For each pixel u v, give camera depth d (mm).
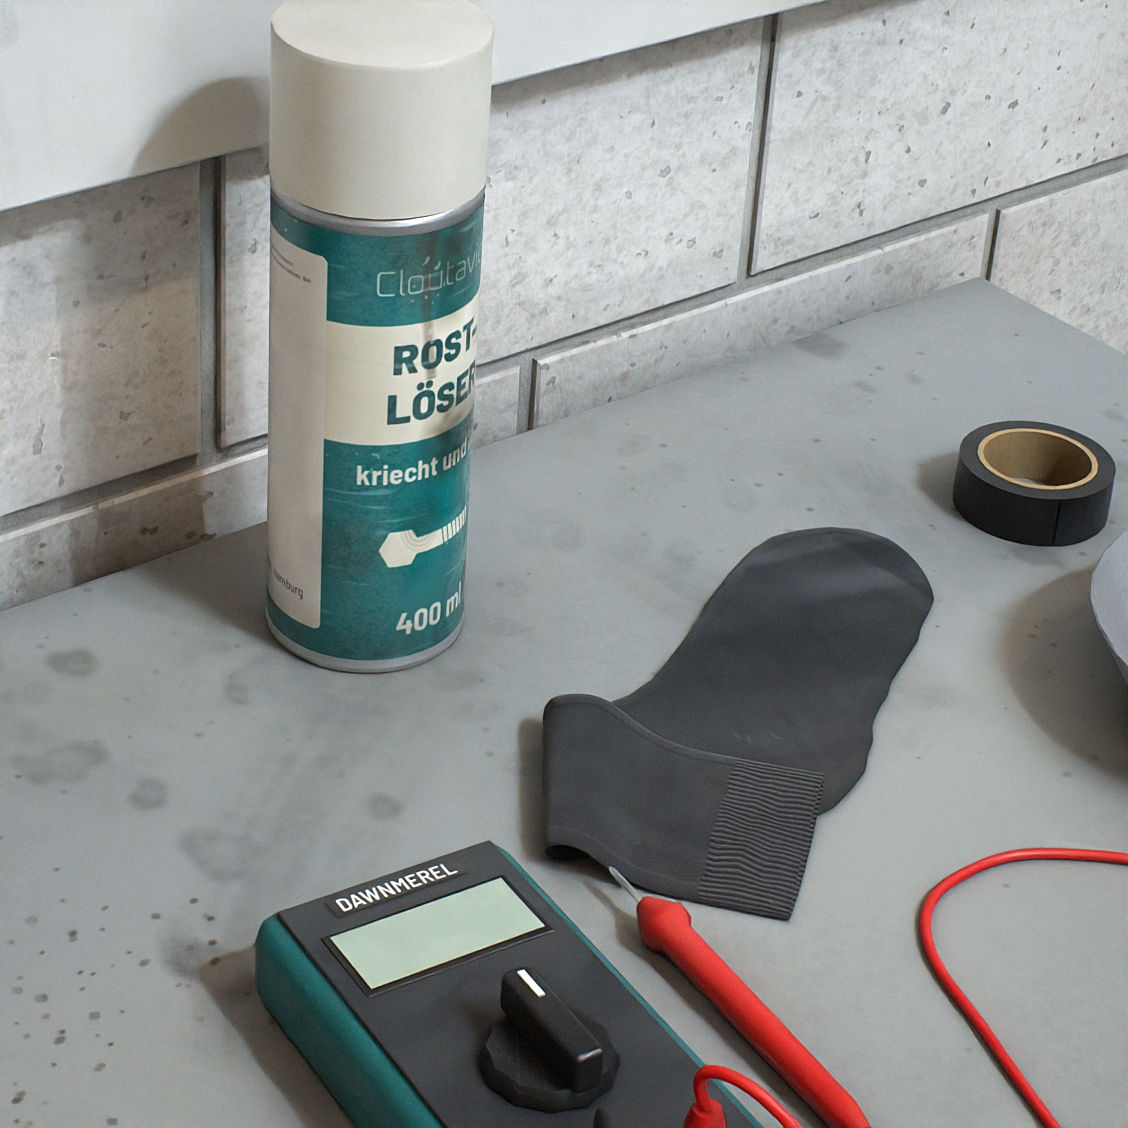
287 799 814
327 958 707
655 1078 673
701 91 1021
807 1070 708
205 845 794
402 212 792
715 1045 729
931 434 1018
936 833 812
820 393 1042
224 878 782
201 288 922
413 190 789
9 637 882
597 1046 657
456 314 820
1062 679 883
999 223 1167
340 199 791
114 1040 723
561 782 803
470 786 823
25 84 814
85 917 765
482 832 804
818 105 1064
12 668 867
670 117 1017
